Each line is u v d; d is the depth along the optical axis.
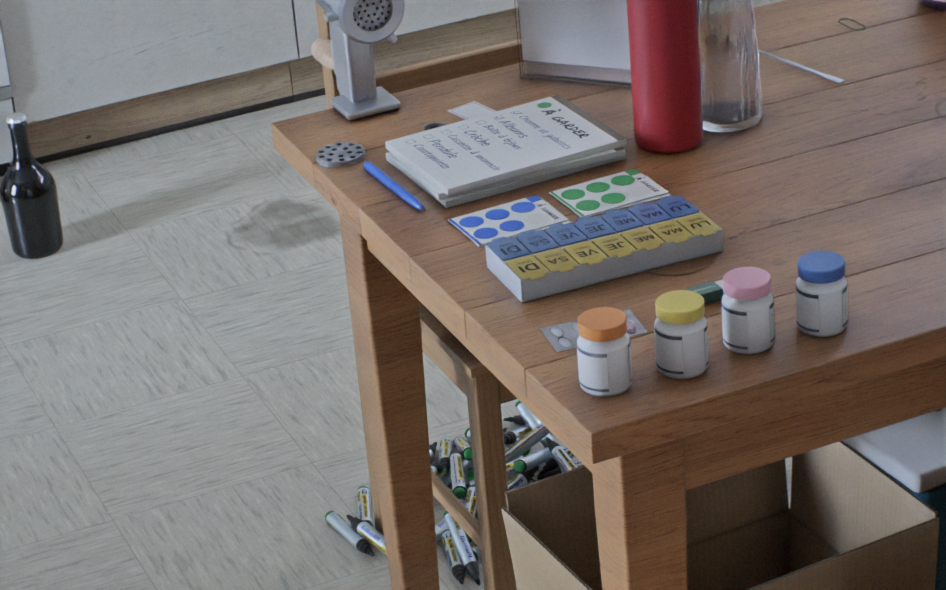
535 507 2.685
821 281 2.234
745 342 2.235
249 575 3.346
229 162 4.571
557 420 2.207
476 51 3.171
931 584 2.592
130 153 4.644
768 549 2.853
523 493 2.672
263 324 3.991
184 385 3.831
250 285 4.118
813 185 2.547
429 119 2.772
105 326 4.027
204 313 4.041
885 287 2.337
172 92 4.690
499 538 2.988
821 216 2.482
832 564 2.505
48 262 4.255
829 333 2.257
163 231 4.330
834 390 2.313
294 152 2.742
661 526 2.281
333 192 2.647
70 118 4.624
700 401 2.178
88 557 3.414
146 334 3.991
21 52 4.462
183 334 3.981
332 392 3.777
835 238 2.436
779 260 2.403
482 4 4.815
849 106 2.719
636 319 2.317
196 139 4.678
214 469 3.601
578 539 2.722
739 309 2.222
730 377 2.209
